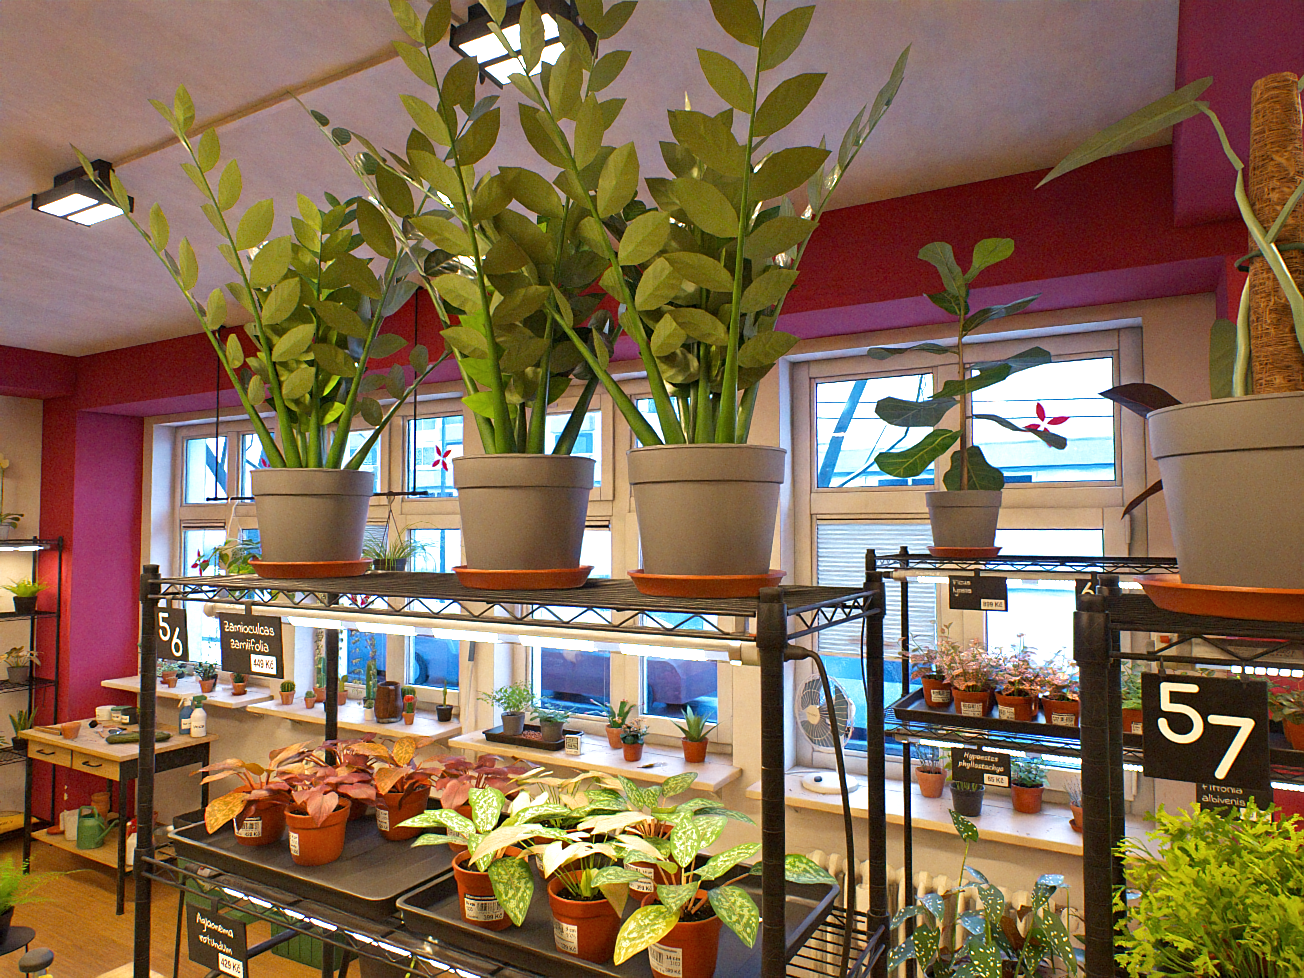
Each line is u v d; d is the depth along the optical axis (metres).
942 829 2.648
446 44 1.775
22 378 4.843
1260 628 0.594
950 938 2.801
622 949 0.715
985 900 1.816
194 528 5.358
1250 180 0.726
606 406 3.784
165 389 4.615
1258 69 1.476
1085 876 0.628
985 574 1.892
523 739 3.550
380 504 4.487
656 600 0.832
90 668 5.118
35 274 3.439
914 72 1.917
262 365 1.221
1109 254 2.338
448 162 2.387
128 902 4.212
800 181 0.772
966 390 1.823
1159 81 1.957
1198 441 0.675
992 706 2.012
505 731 3.687
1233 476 0.658
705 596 0.842
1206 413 0.668
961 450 2.009
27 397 5.181
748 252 0.790
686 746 3.325
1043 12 1.694
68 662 5.020
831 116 2.122
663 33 1.764
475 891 0.914
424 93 2.007
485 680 3.924
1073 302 2.668
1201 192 2.020
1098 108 2.083
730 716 3.427
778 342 0.848
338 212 1.204
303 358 1.229
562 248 0.952
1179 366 2.588
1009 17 1.710
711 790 3.051
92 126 2.171
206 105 2.063
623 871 0.810
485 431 1.039
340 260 1.125
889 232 2.648
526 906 0.824
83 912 4.104
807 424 3.328
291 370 1.234
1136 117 0.734
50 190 2.395
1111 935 0.619
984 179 2.509
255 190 2.584
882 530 3.177
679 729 3.541
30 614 4.918
